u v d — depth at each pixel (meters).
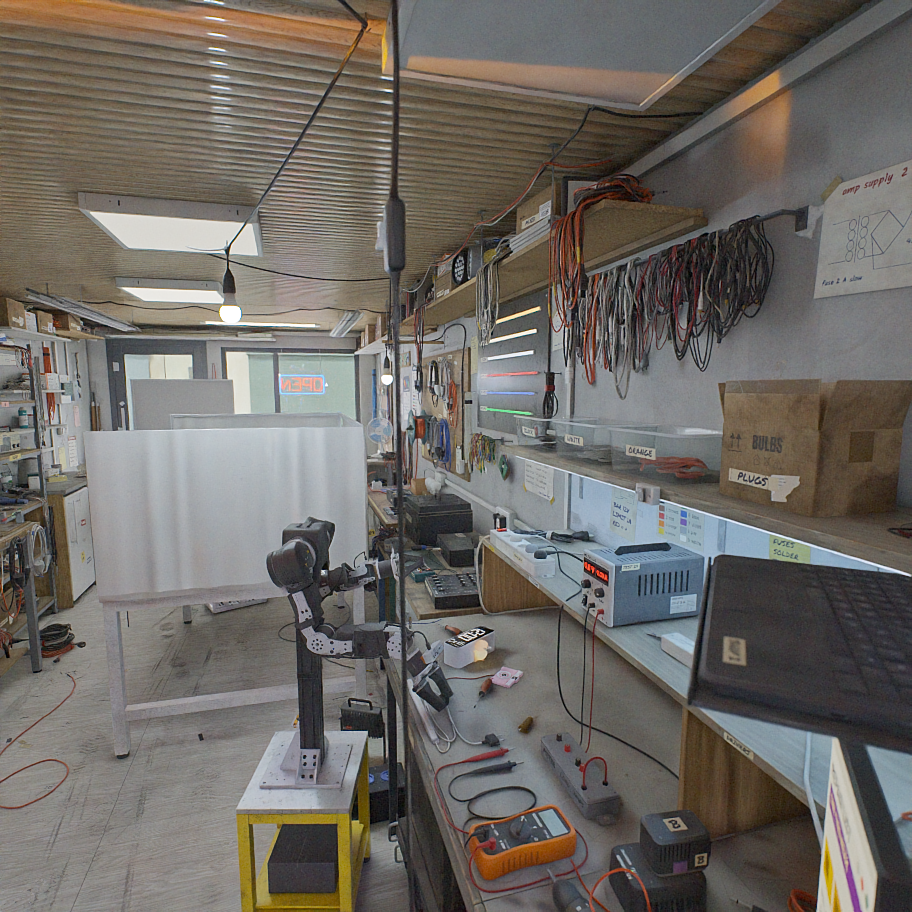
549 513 2.399
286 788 1.676
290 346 6.757
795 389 0.933
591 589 1.355
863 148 1.046
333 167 1.791
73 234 2.560
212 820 2.181
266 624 3.989
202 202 2.121
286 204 2.149
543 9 0.959
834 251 1.106
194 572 2.508
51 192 2.015
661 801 1.168
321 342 6.848
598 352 1.801
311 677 1.704
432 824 1.789
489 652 1.820
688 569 1.325
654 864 0.910
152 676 3.272
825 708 0.394
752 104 1.256
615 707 1.512
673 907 0.898
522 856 0.998
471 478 3.438
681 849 0.905
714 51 1.072
